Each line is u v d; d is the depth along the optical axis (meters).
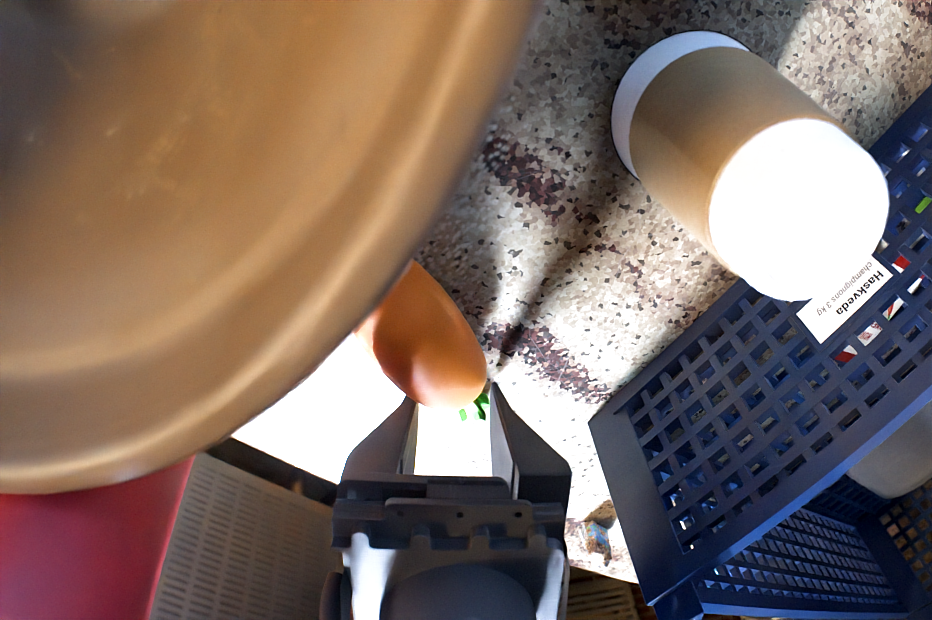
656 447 0.328
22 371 0.100
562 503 0.202
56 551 0.085
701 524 0.222
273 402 0.090
